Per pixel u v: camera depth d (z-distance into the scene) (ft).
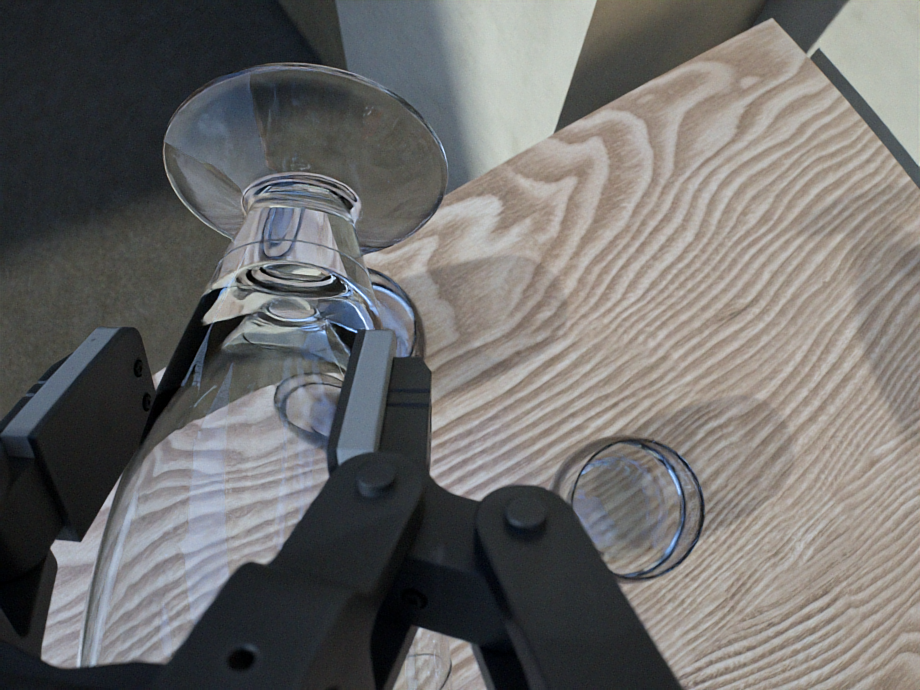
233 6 4.485
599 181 1.575
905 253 1.599
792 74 1.722
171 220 4.011
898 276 1.579
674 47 2.026
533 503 0.240
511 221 1.529
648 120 1.634
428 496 0.272
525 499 0.242
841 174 1.645
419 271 1.480
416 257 1.489
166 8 4.451
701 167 1.610
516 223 1.529
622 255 1.528
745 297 1.525
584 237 1.532
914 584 1.370
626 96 1.649
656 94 1.659
